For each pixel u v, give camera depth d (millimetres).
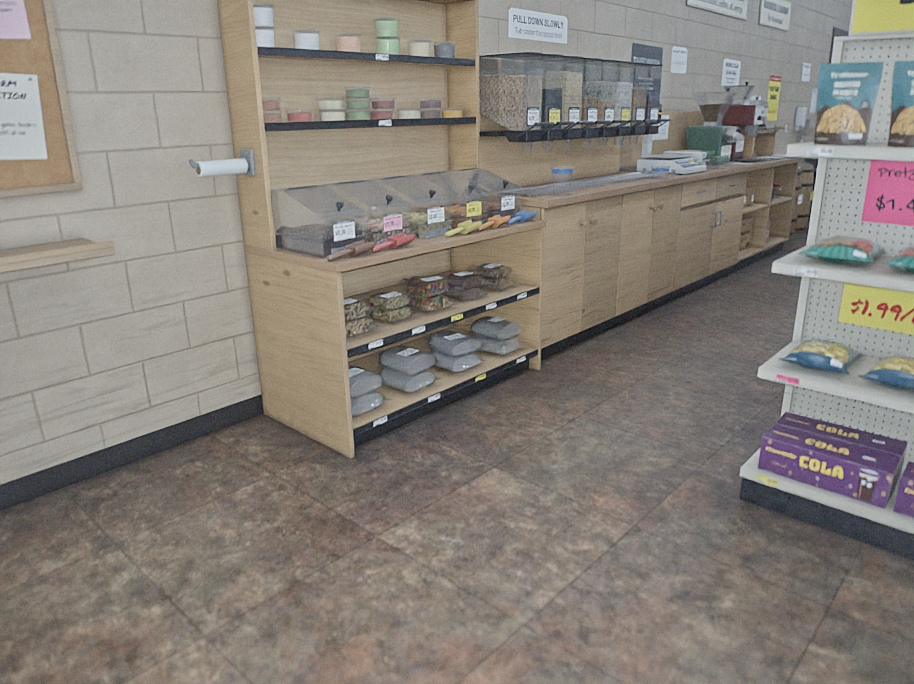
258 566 2049
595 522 2244
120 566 2051
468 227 2967
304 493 2448
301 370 2784
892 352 2250
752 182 5934
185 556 2098
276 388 2969
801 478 2184
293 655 1703
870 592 1875
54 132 2223
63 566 2050
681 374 3487
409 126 3383
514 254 3493
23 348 2304
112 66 2326
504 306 3629
